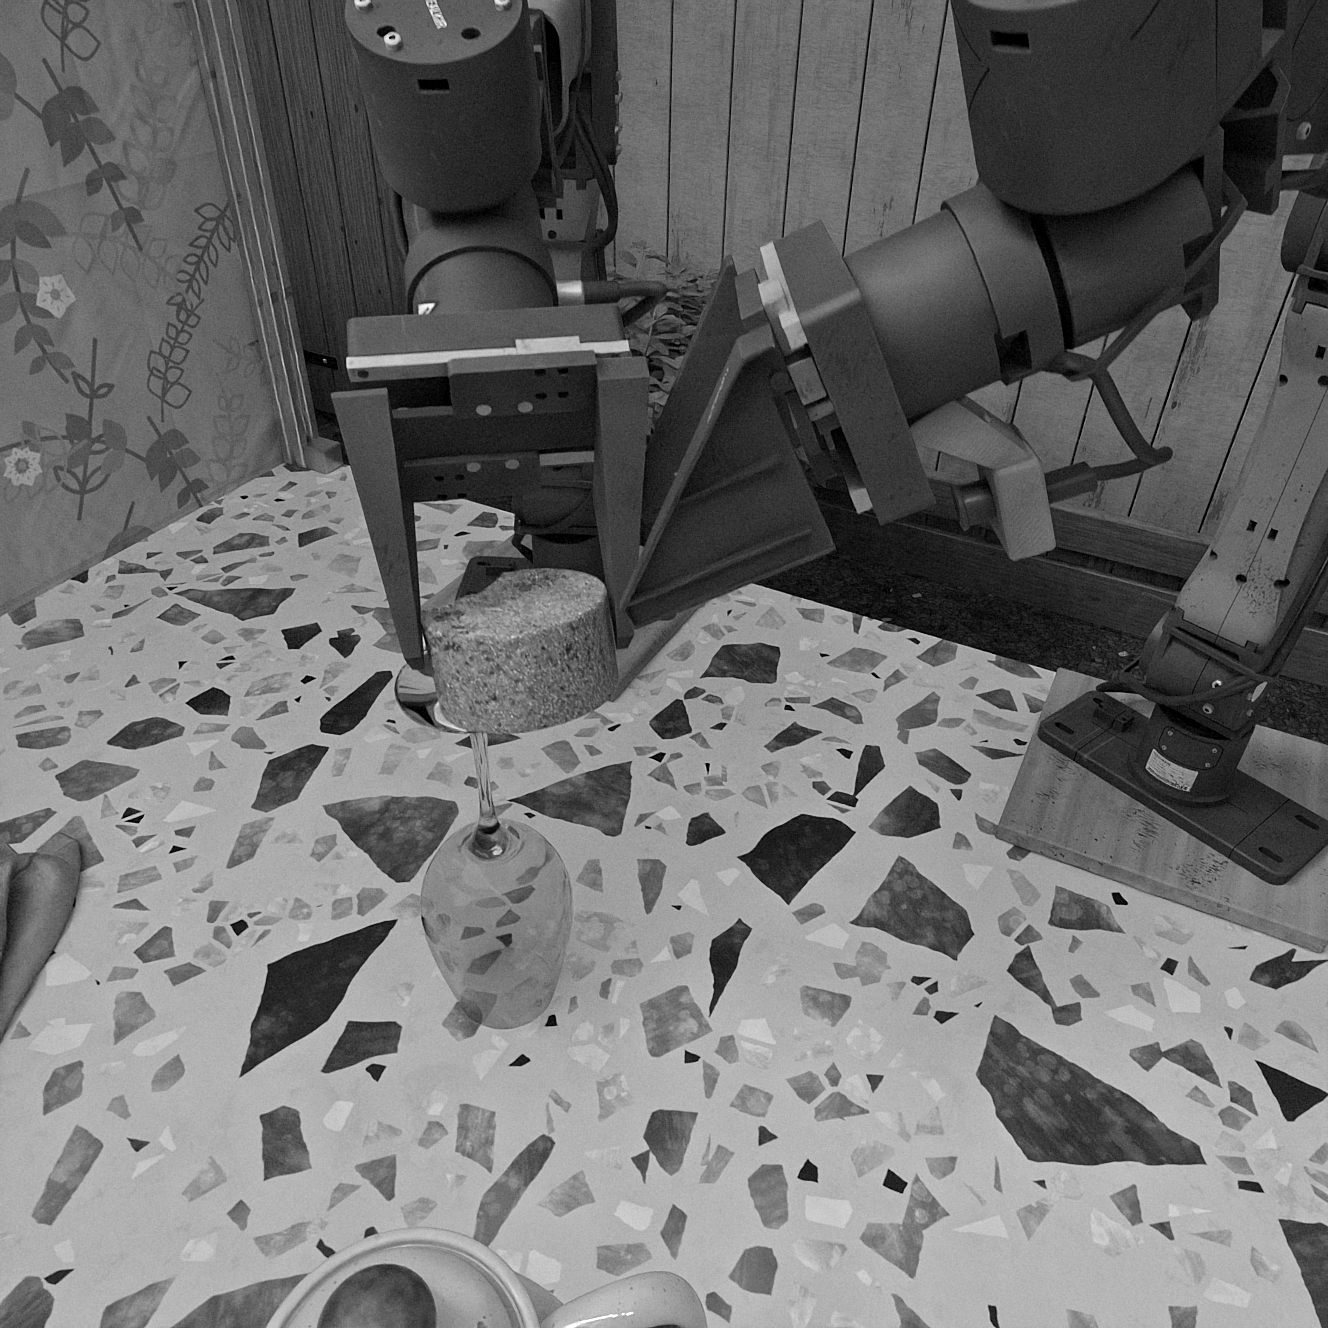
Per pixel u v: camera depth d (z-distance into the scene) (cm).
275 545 101.1
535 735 80.1
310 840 71.1
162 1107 55.9
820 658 88.6
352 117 252.3
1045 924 66.8
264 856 69.9
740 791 75.8
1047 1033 60.6
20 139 80.7
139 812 72.9
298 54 250.1
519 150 39.4
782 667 87.5
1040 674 87.5
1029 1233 51.7
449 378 37.2
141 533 101.1
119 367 93.8
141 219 91.5
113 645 87.9
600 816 73.5
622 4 217.9
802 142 215.6
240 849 70.4
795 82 210.7
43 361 87.5
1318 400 55.4
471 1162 53.9
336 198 267.2
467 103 36.6
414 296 42.1
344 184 263.7
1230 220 30.7
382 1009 60.9
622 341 38.9
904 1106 56.9
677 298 211.6
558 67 54.3
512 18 36.2
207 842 70.8
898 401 31.0
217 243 99.0
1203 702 65.8
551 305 42.5
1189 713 69.9
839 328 29.9
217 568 97.6
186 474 103.7
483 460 41.4
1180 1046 60.1
